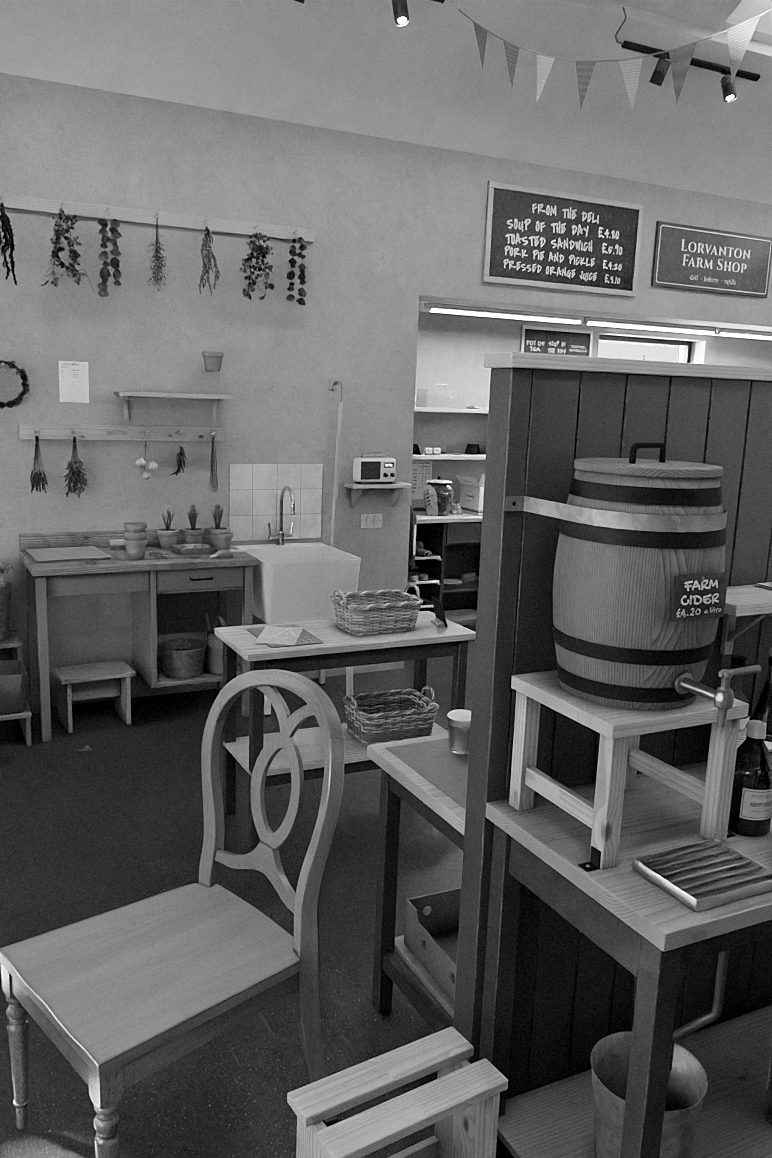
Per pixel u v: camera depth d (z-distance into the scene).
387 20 4.696
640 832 1.927
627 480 1.713
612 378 1.980
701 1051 2.411
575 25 4.850
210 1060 2.514
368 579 5.930
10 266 4.692
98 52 4.524
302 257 5.247
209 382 5.246
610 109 5.591
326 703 2.198
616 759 1.728
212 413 5.270
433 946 2.543
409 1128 1.762
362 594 4.010
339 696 5.554
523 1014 2.218
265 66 4.798
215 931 2.287
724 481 2.179
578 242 6.130
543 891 1.924
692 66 5.282
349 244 5.455
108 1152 1.876
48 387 4.878
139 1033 1.912
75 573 4.571
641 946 1.647
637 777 2.209
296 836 3.793
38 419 4.886
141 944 2.230
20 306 4.747
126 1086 1.881
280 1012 2.718
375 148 5.415
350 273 5.491
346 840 3.775
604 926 1.755
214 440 5.257
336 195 5.365
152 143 4.877
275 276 5.298
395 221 5.554
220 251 5.136
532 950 2.192
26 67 4.518
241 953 2.202
